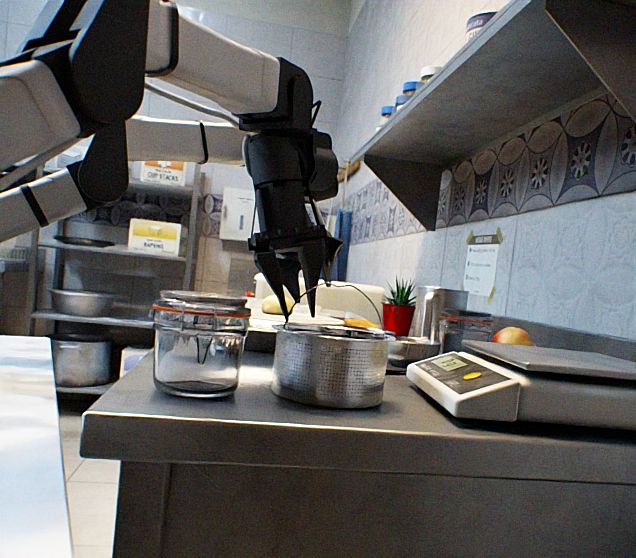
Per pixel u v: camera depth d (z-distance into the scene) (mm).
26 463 401
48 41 468
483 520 610
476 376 624
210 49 553
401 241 2226
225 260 4083
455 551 607
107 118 448
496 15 814
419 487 595
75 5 479
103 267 3944
